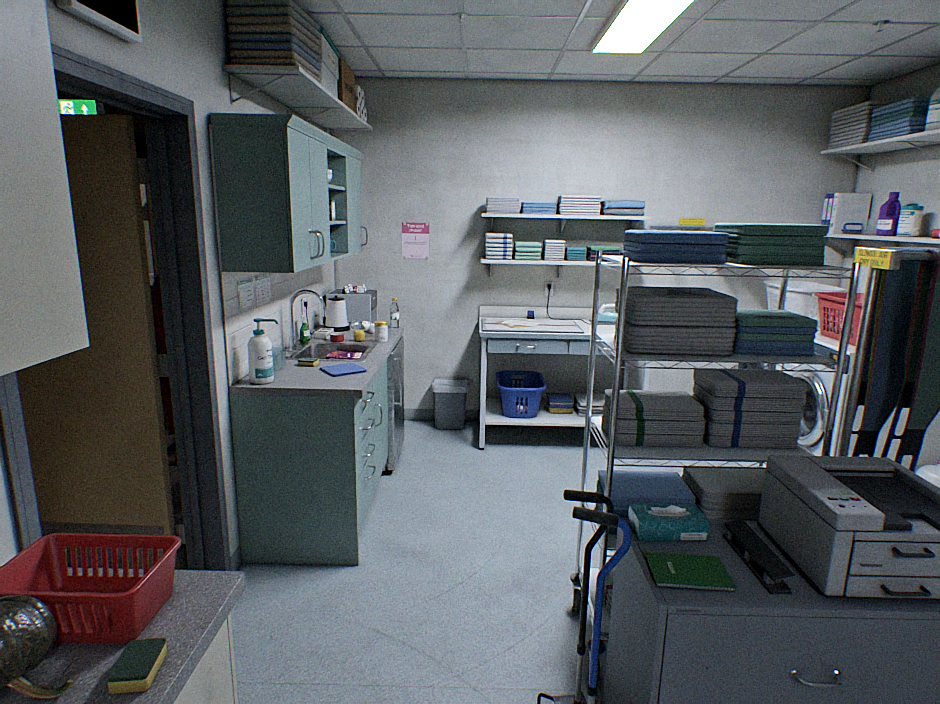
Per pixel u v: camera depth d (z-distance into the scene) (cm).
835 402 196.8
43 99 108.6
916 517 156.2
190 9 230.1
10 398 143.0
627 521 192.0
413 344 486.2
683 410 210.1
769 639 152.2
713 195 457.6
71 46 163.6
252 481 282.6
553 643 241.4
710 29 316.2
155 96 204.3
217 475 260.5
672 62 384.2
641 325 201.2
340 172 359.4
